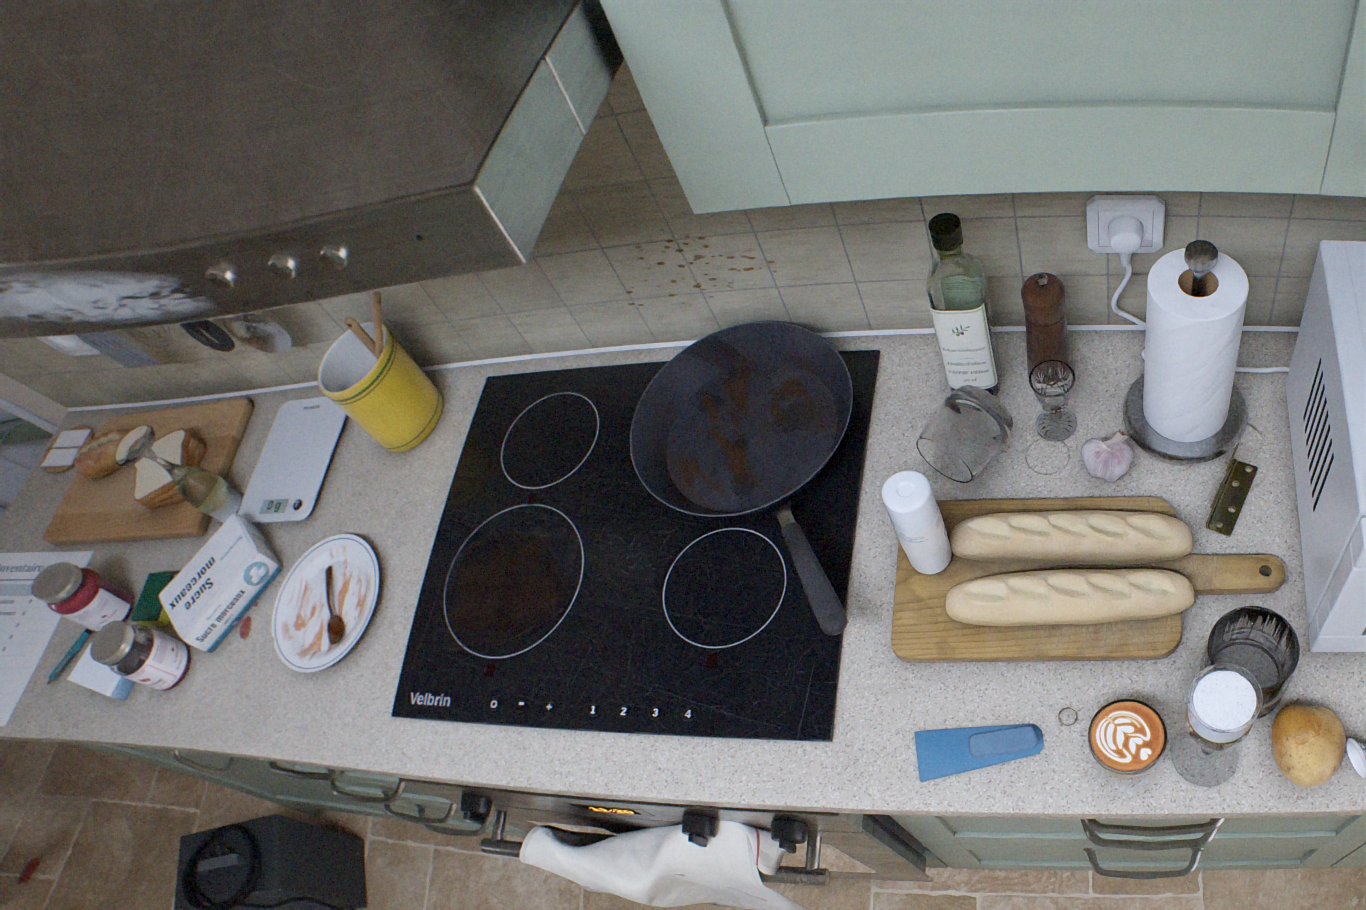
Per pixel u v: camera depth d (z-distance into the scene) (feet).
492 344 3.997
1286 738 3.121
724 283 3.733
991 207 3.396
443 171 1.229
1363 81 1.681
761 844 3.610
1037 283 3.414
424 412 3.859
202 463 3.888
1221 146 1.857
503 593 3.578
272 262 1.292
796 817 3.412
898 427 3.855
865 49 1.656
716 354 3.906
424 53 1.206
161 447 3.792
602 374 4.010
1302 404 3.479
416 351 3.991
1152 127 1.816
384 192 1.235
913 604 3.474
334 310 3.645
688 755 3.317
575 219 3.326
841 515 3.675
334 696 3.422
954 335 3.503
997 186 1.968
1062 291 3.456
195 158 1.222
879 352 3.994
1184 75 1.722
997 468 3.764
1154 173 1.931
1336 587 2.962
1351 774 3.240
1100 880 5.990
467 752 3.323
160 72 1.193
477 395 4.029
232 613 3.519
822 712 3.356
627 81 2.757
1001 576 3.375
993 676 3.419
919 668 3.437
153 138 1.216
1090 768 3.276
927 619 3.449
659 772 3.291
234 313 1.416
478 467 3.837
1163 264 3.175
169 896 5.850
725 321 3.957
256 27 1.177
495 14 1.312
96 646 3.156
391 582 3.638
